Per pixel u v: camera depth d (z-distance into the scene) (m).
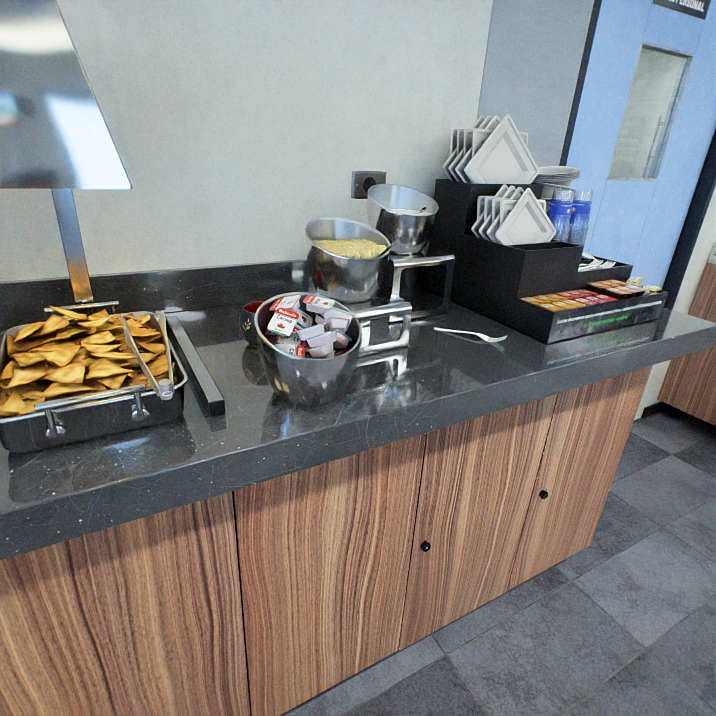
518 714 1.210
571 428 1.232
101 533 0.680
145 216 1.019
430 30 1.169
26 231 0.926
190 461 0.606
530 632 1.419
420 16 1.143
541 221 1.177
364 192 1.247
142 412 0.624
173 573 0.773
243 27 0.972
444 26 1.182
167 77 0.941
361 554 1.001
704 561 1.703
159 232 1.045
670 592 1.574
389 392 0.801
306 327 0.775
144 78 0.924
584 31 1.396
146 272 1.047
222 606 0.858
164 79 0.940
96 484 0.559
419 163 1.301
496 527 1.242
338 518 0.920
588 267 1.215
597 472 1.413
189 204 1.053
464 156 1.198
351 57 1.101
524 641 1.392
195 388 0.781
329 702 1.215
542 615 1.473
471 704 1.227
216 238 1.111
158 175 1.001
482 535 1.222
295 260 1.220
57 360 0.668
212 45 0.957
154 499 0.598
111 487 0.562
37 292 0.958
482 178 1.215
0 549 0.526
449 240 1.263
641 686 1.289
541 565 1.476
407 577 1.131
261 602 0.906
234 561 0.829
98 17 0.855
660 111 5.742
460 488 1.088
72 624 0.716
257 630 0.932
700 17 1.694
